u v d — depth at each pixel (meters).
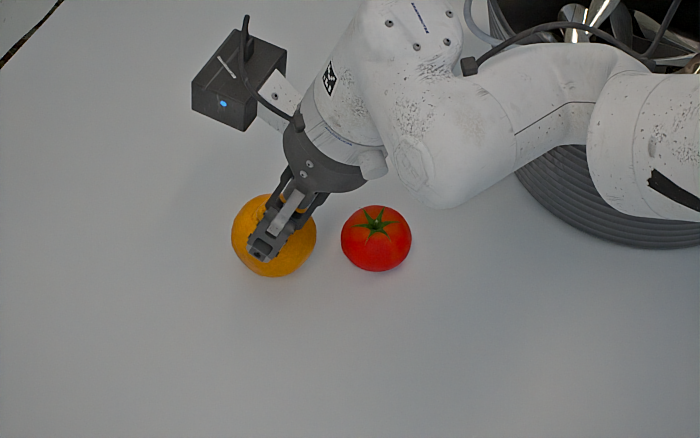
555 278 1.242
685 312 1.227
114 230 1.257
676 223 1.198
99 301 1.218
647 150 0.810
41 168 1.291
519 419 1.169
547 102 0.969
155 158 1.300
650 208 0.834
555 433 1.163
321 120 1.029
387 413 1.168
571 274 1.245
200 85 1.067
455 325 1.214
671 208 0.820
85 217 1.264
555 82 0.977
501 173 0.960
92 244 1.249
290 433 1.157
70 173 1.289
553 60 0.980
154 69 1.355
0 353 1.189
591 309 1.226
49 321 1.206
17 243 1.247
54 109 1.327
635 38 1.386
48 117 1.322
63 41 1.371
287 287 1.230
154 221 1.263
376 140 1.025
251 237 1.119
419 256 1.251
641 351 1.205
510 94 0.956
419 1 0.968
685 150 0.791
